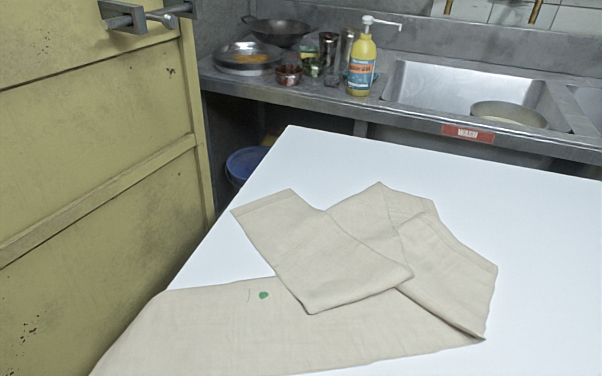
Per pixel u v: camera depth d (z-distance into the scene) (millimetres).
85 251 839
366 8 1430
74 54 671
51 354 841
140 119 866
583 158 896
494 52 1348
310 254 580
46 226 723
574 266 592
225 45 1260
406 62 1354
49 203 727
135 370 422
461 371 443
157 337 457
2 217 656
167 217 1060
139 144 886
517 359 458
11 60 585
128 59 789
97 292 908
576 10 1217
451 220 670
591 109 1234
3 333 723
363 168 799
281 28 1489
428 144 1061
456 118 959
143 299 1075
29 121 648
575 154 897
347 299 500
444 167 818
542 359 460
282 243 599
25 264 720
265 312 493
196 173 1120
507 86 1284
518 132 915
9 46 577
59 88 677
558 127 1018
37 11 597
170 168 1009
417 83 1380
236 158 1573
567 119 987
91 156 779
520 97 1288
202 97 1225
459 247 611
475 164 834
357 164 811
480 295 533
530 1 1246
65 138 716
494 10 1292
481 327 471
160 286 1129
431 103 1400
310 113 1760
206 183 1162
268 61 1200
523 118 1126
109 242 894
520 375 442
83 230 817
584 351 471
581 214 703
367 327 482
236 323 478
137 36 778
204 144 1093
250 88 1104
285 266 559
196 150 1072
